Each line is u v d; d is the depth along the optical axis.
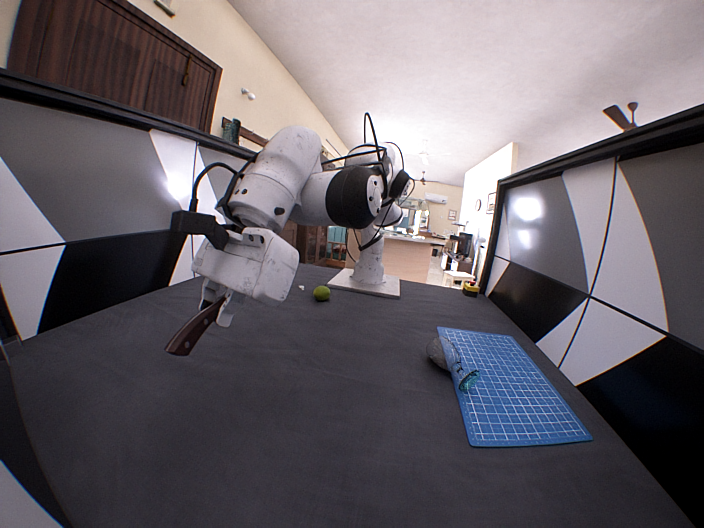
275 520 0.143
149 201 0.562
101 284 0.428
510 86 1.414
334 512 0.163
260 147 1.817
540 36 0.733
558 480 0.159
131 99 0.594
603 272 0.333
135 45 0.471
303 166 0.283
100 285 0.424
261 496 0.168
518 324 0.705
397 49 1.355
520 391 0.364
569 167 0.445
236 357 0.422
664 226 0.174
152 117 0.444
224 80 1.116
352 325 0.647
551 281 0.546
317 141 0.302
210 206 0.873
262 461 0.215
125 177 0.449
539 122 1.797
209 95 1.053
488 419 0.302
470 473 0.208
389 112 2.701
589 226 0.387
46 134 0.192
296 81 2.019
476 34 0.955
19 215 0.180
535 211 0.666
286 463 0.220
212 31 0.814
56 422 0.125
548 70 0.997
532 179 0.679
